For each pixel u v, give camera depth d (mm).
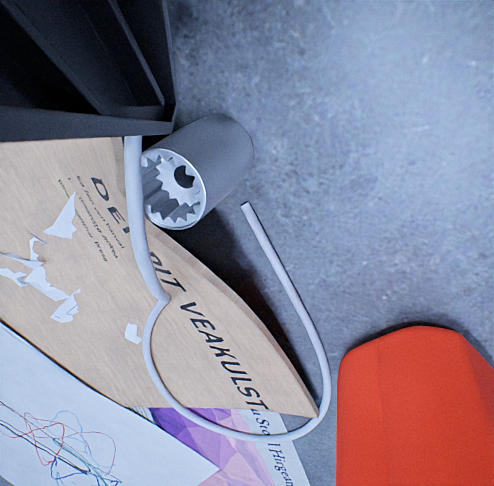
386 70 126
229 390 220
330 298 176
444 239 147
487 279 149
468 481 107
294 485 258
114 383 260
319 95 136
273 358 181
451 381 132
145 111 91
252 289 188
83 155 147
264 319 195
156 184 131
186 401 243
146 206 125
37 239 214
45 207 199
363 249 159
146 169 122
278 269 172
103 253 194
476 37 114
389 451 124
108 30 71
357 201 150
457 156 131
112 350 243
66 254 209
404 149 136
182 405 247
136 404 263
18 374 295
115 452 311
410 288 161
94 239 190
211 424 247
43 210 201
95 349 248
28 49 51
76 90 58
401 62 123
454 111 125
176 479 303
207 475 285
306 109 139
